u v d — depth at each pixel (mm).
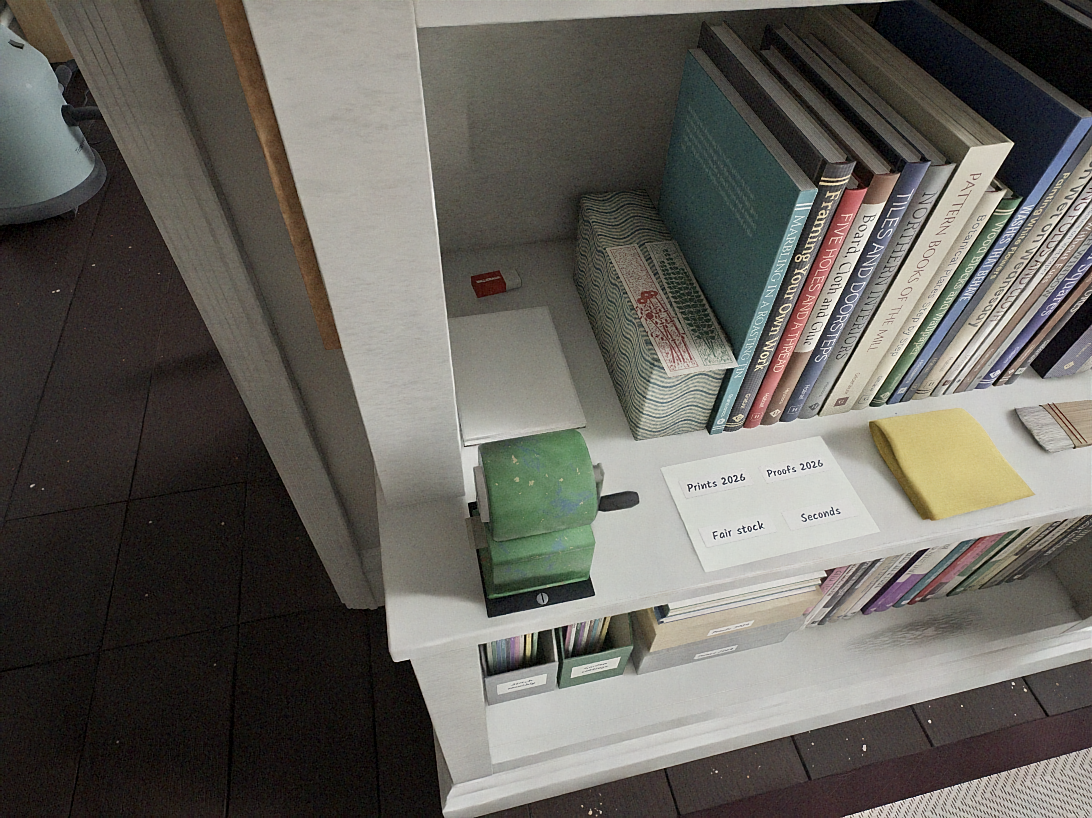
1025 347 591
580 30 579
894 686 998
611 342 595
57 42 2316
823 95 464
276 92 271
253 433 1394
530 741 865
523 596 479
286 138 285
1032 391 629
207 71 487
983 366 598
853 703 1004
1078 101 415
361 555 1047
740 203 467
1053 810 1012
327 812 977
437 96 594
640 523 524
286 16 251
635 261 564
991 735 1076
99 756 1011
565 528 430
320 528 951
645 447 570
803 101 459
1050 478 567
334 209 316
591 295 637
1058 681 1139
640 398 537
